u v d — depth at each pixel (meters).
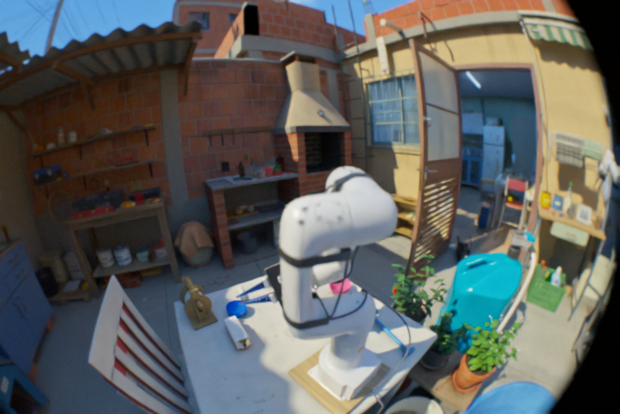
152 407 0.270
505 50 0.898
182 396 0.457
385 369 0.400
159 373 0.416
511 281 0.591
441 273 1.657
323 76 2.886
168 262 1.931
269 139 2.706
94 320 1.270
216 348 0.549
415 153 2.351
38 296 0.939
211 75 2.226
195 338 0.584
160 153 2.165
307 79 2.441
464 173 4.668
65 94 1.471
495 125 3.214
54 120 1.469
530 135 2.452
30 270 0.940
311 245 0.269
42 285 1.192
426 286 1.550
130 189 2.078
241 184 2.068
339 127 2.460
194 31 1.272
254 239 2.436
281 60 2.513
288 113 2.453
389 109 3.649
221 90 2.321
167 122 2.126
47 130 1.443
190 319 0.657
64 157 1.627
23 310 0.663
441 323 0.557
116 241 2.071
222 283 1.975
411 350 0.434
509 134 3.119
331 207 0.273
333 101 3.028
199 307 0.595
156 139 2.112
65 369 0.665
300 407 0.349
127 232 2.124
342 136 2.575
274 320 0.670
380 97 3.485
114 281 0.473
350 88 3.094
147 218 2.212
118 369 0.275
